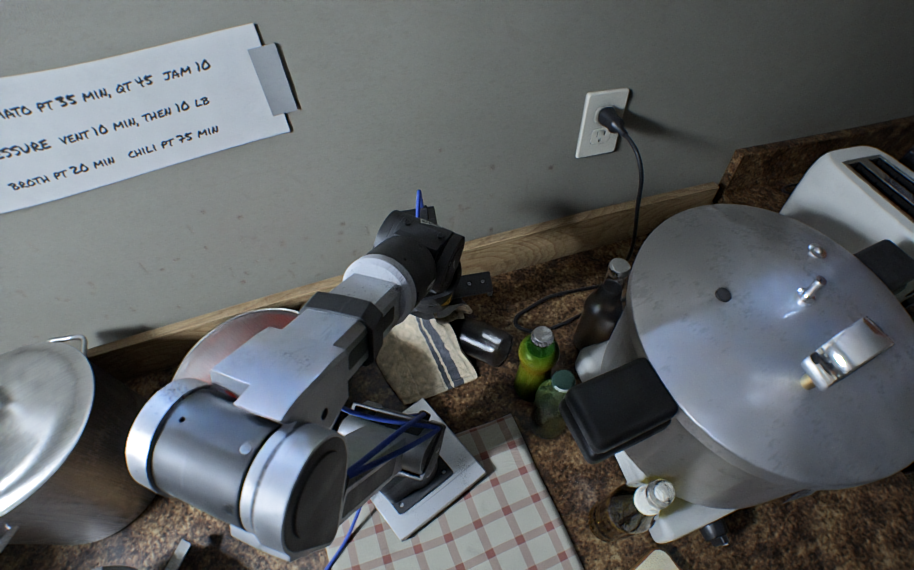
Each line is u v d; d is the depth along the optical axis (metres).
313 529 0.191
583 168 0.690
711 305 0.374
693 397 0.344
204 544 0.517
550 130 0.606
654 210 0.789
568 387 0.494
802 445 0.309
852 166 0.625
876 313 0.365
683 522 0.475
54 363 0.461
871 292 0.382
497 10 0.443
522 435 0.615
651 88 0.598
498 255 0.740
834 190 0.619
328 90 0.455
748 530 0.523
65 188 0.415
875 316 0.363
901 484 0.546
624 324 0.472
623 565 0.508
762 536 0.517
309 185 0.545
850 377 0.326
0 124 0.349
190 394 0.198
